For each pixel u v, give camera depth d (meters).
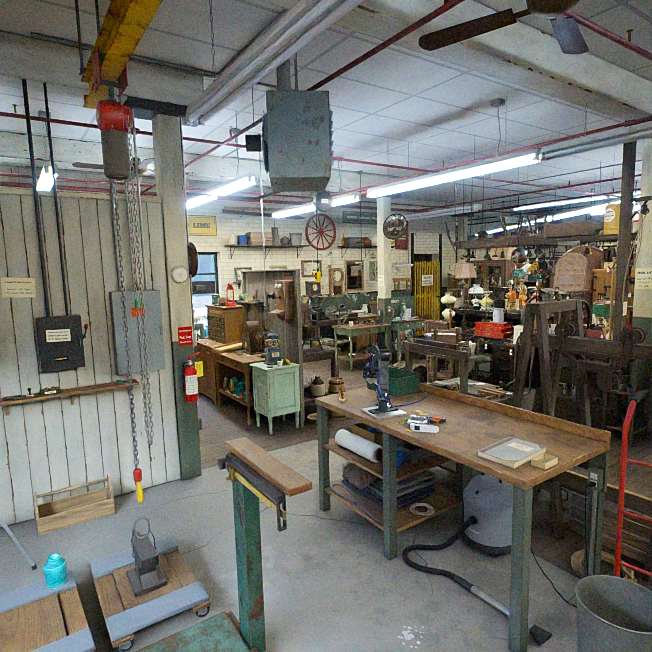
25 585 2.744
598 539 2.501
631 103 4.041
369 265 10.774
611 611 2.032
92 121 4.947
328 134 3.163
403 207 11.192
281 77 3.332
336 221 10.145
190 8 2.865
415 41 2.769
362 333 8.195
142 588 2.452
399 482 3.164
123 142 2.163
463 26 2.287
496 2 2.883
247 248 9.037
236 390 5.806
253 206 9.025
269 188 9.182
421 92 4.350
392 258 11.147
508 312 7.050
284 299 5.193
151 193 7.596
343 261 10.352
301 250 9.722
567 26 2.291
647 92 4.183
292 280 5.234
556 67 3.381
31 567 2.888
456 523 3.289
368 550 3.001
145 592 2.455
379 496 3.193
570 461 2.236
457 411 3.034
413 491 3.223
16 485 3.396
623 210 4.549
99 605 2.564
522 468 2.168
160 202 3.772
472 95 4.460
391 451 2.811
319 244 9.953
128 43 1.946
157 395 3.905
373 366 3.141
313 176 3.191
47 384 3.446
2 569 2.899
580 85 3.576
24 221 3.273
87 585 2.731
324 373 8.068
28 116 3.195
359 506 3.177
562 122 5.393
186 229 3.898
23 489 3.423
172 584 2.522
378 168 7.671
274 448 4.745
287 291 5.205
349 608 2.495
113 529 3.321
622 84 3.926
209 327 6.834
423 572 2.773
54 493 3.395
